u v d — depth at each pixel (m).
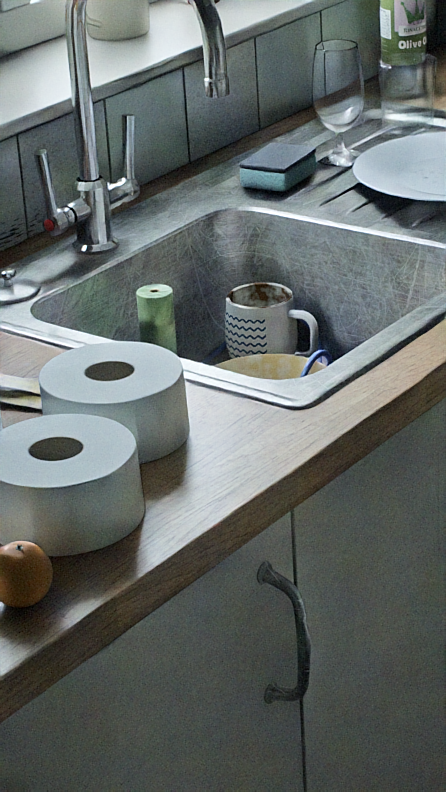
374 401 1.703
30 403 1.732
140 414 1.598
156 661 1.524
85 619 1.397
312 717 1.757
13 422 1.708
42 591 1.399
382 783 1.907
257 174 2.250
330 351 2.190
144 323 2.032
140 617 1.453
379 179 2.222
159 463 1.617
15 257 2.095
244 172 2.258
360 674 1.816
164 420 1.615
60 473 1.473
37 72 2.238
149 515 1.534
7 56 2.314
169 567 1.471
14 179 2.099
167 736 1.562
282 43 2.461
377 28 2.641
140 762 1.538
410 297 2.094
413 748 1.947
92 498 1.467
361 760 1.858
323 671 1.755
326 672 1.760
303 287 2.184
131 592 1.436
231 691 1.629
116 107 2.215
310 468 1.611
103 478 1.465
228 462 1.611
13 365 1.825
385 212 2.167
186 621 1.547
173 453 1.633
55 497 1.458
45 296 1.980
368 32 2.624
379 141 2.410
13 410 1.732
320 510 1.684
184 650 1.554
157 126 2.286
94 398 1.595
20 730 1.398
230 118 2.404
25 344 1.870
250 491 1.561
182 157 2.340
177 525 1.516
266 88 2.455
